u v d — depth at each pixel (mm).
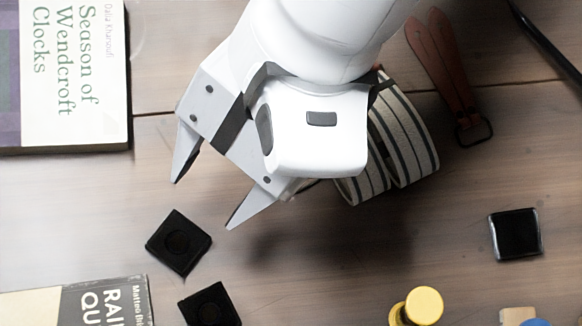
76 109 1128
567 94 1201
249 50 877
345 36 824
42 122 1123
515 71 1201
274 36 854
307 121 870
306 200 1160
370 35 826
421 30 1198
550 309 1160
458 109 1184
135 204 1147
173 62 1175
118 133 1127
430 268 1158
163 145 1159
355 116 885
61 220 1139
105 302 1115
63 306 1111
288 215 1156
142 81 1169
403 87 1189
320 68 856
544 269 1167
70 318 1110
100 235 1139
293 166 864
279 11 842
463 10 1208
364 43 833
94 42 1142
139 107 1164
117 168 1152
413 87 1189
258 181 976
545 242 1172
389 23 823
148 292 1133
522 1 1215
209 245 1145
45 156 1148
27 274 1127
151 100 1166
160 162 1156
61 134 1123
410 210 1167
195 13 1186
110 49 1142
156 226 1145
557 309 1160
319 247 1153
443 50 1196
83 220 1140
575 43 1211
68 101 1129
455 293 1155
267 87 867
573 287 1166
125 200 1147
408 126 1129
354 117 885
